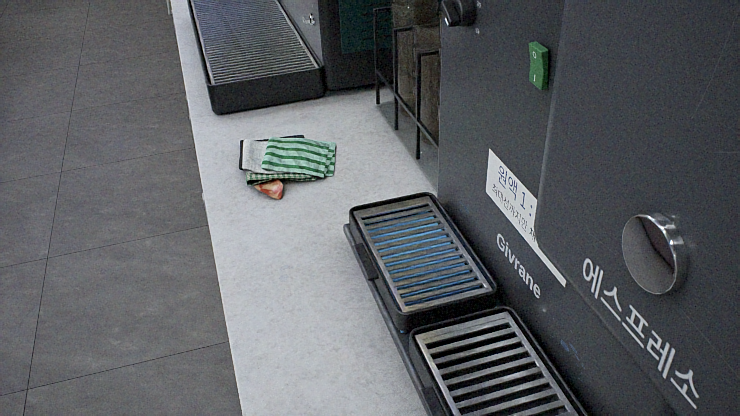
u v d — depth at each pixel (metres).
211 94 1.073
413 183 0.906
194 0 1.445
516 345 0.612
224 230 0.834
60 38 4.023
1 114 3.177
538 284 0.575
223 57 1.165
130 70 3.556
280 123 1.067
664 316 0.187
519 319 0.605
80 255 2.242
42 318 1.994
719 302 0.164
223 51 1.195
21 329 1.958
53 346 1.896
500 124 0.584
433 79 1.183
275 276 0.758
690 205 0.167
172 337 1.910
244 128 1.058
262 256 0.789
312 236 0.817
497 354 0.575
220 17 1.344
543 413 0.549
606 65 0.190
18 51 3.874
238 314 0.709
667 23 0.162
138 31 4.062
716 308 0.165
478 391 0.571
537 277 0.574
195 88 1.192
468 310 0.638
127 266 2.184
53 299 2.063
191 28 1.456
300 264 0.774
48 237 2.334
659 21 0.164
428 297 0.640
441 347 0.584
